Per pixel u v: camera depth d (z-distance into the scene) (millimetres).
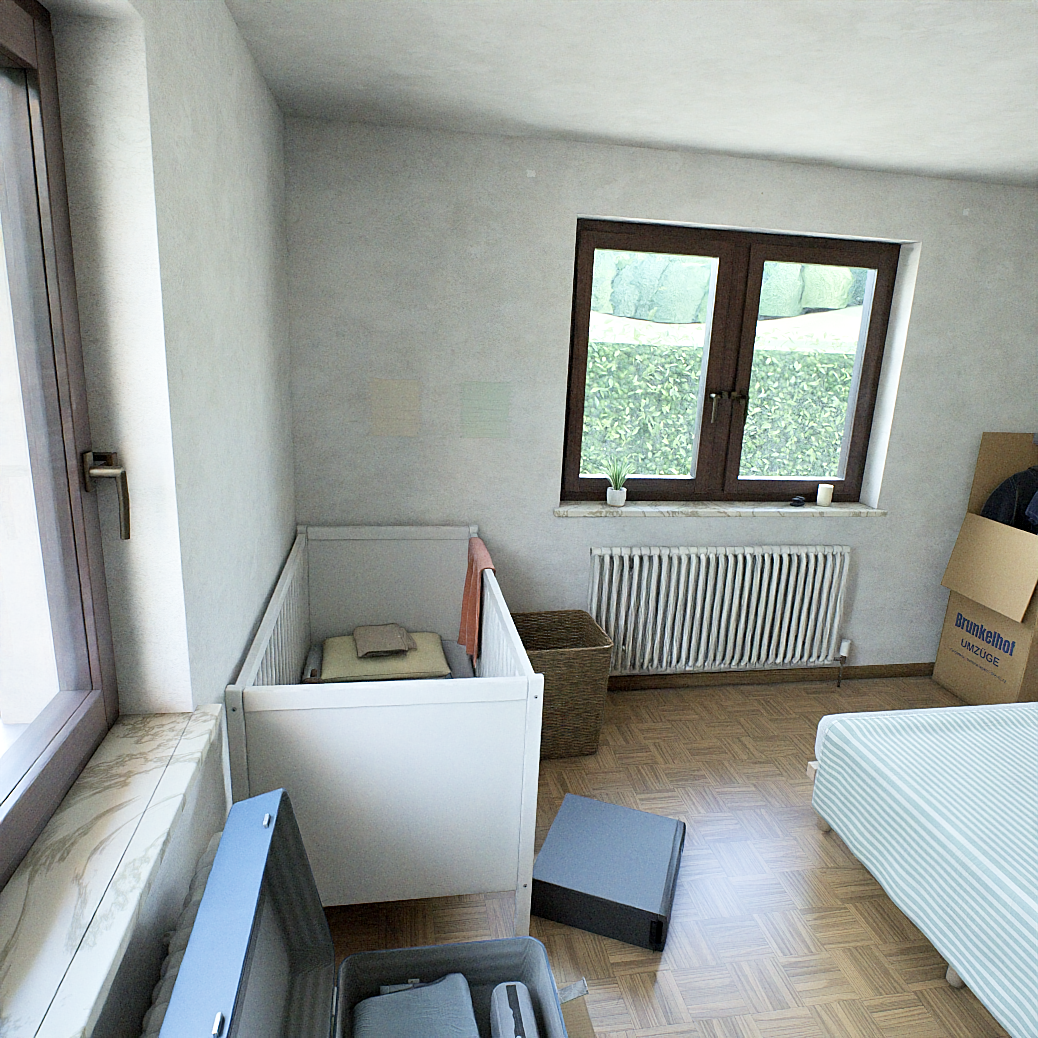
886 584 3701
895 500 3582
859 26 1698
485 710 1824
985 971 1743
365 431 3063
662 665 3462
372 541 3107
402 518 3187
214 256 1656
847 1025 1865
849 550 3491
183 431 1411
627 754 3043
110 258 1242
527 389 3132
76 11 1134
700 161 3006
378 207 2846
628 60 1998
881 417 3538
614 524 3362
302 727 1753
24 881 1016
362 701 1753
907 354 3389
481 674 2858
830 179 3115
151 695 1455
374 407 3043
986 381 3497
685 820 2644
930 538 3674
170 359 1325
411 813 1866
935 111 2286
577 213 2978
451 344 3029
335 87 2351
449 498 3199
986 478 3566
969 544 3543
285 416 2810
